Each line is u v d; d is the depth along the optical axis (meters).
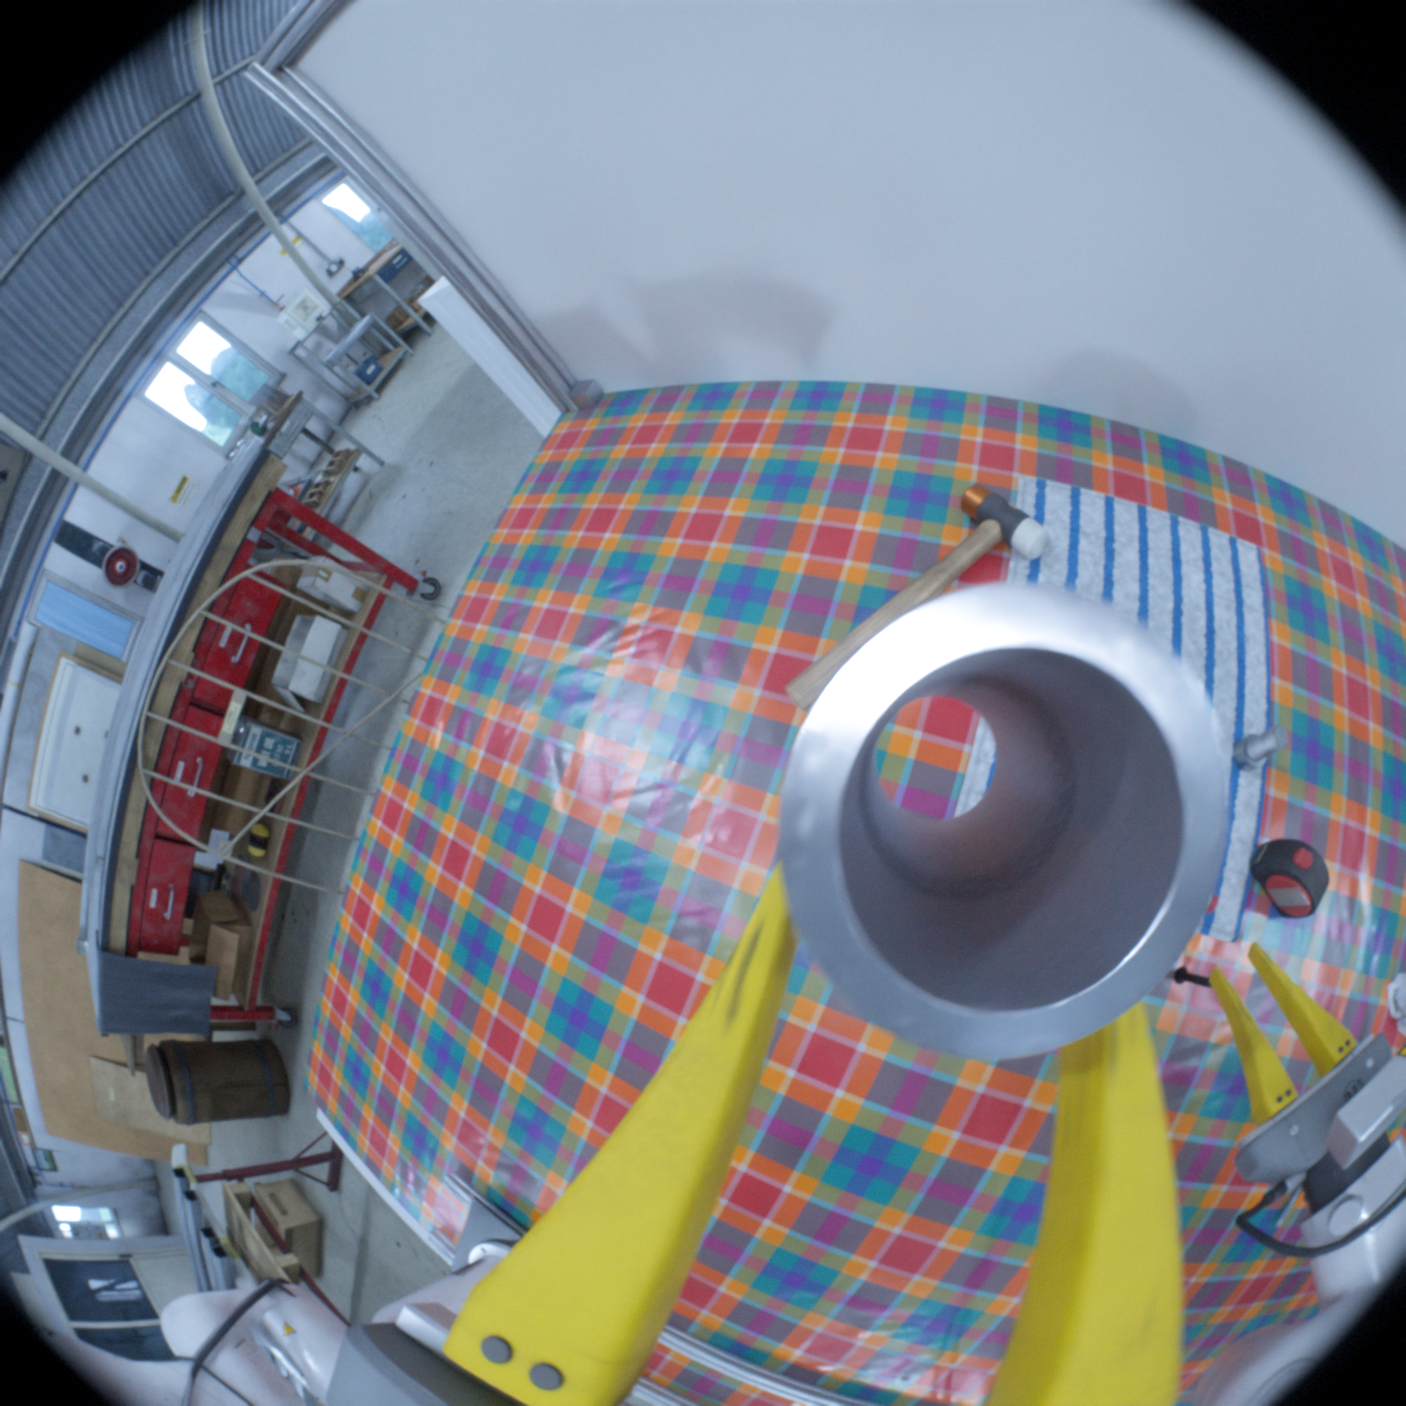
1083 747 0.068
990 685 0.086
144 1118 1.648
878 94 0.204
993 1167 0.309
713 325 0.572
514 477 2.118
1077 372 0.406
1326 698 0.272
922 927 0.069
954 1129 0.336
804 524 0.553
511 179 0.379
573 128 0.303
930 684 0.086
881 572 0.503
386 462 2.842
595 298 0.570
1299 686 0.291
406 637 2.087
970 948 0.063
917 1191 0.326
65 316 0.860
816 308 0.493
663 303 0.555
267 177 1.584
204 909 1.607
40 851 1.354
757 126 0.276
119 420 1.948
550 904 0.543
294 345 2.893
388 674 2.069
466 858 0.605
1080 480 0.439
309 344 3.124
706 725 0.531
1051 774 0.086
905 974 0.052
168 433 2.394
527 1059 0.501
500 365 1.615
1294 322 0.158
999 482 0.476
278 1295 0.197
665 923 0.489
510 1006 0.527
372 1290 1.256
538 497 0.749
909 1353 0.251
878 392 0.568
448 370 2.982
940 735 0.440
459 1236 0.459
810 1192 0.360
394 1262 1.269
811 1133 0.380
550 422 1.916
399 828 0.669
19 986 1.088
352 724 2.093
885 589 0.497
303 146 1.604
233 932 1.553
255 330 2.627
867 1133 0.362
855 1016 0.400
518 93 0.252
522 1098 0.489
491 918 0.568
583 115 0.285
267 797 1.751
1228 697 0.327
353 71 0.168
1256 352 0.224
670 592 0.595
